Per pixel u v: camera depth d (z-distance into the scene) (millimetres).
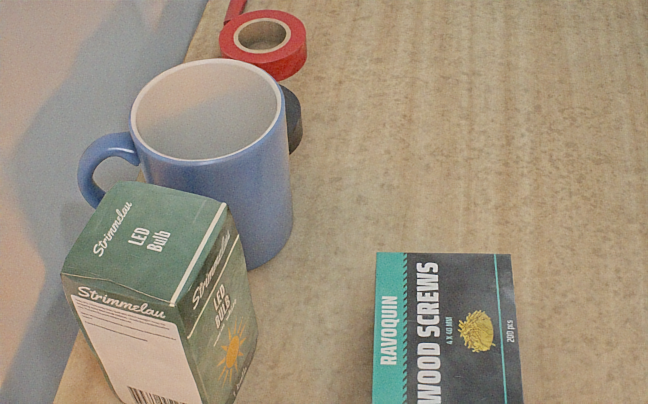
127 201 380
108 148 442
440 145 551
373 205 520
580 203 514
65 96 544
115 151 442
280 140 441
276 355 455
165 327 356
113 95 626
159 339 365
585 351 446
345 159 547
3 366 485
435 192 525
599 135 551
